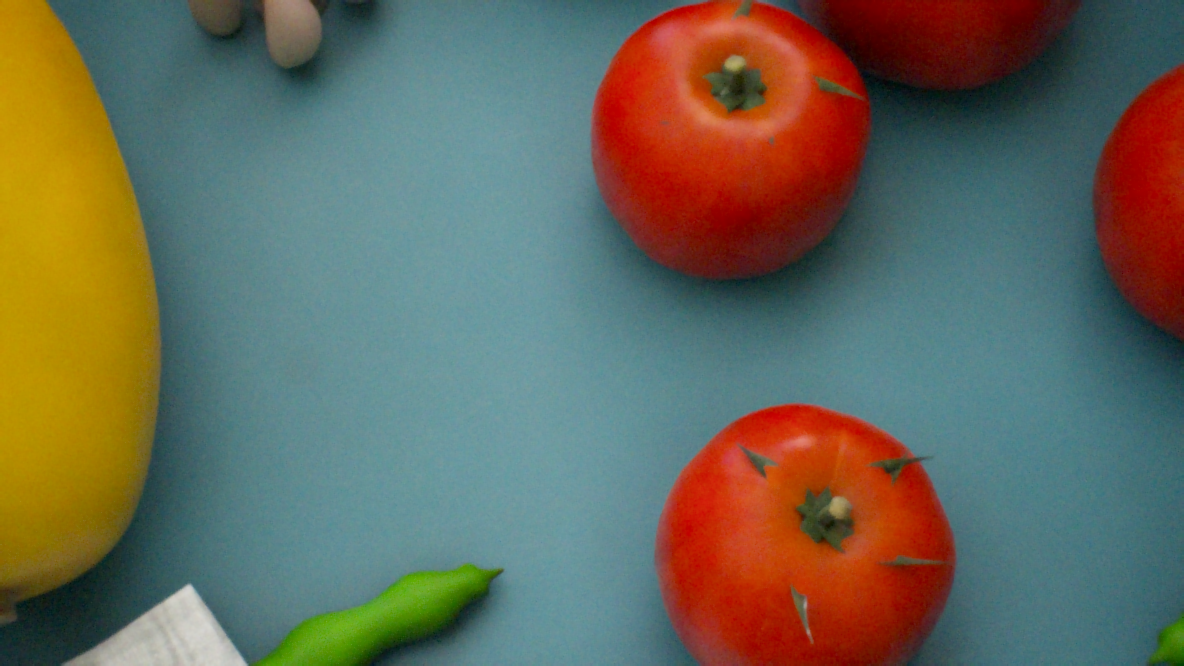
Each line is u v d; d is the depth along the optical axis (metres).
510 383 0.405
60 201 0.349
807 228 0.389
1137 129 0.384
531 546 0.394
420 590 0.380
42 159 0.349
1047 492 0.398
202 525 0.395
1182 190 0.374
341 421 0.402
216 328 0.408
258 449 0.400
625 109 0.385
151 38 0.430
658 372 0.406
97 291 0.350
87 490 0.348
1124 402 0.404
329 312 0.410
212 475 0.398
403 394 0.404
